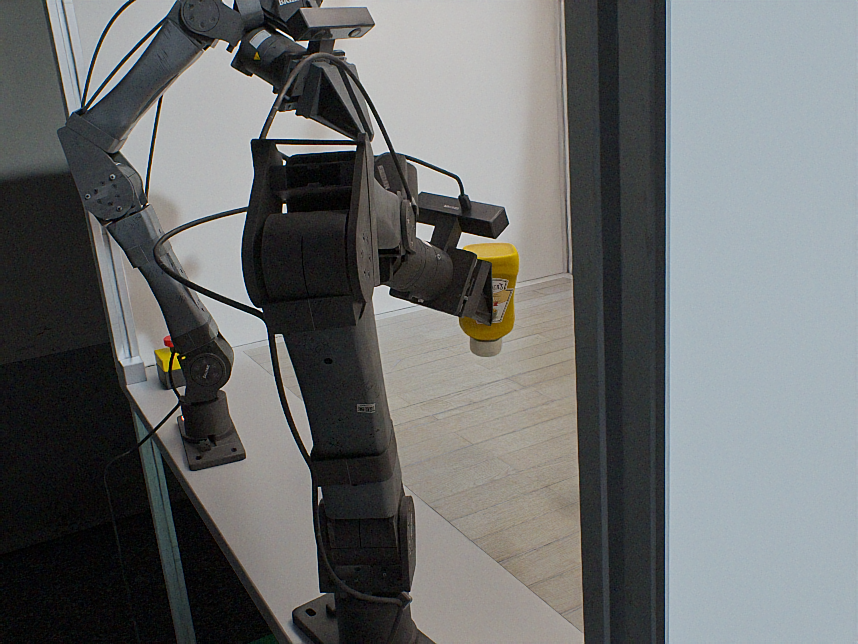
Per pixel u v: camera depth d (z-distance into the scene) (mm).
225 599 2355
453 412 1246
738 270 260
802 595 316
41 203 2492
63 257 2554
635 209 252
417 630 758
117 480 2783
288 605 827
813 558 314
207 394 1165
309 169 601
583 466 304
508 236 1890
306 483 1069
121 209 1078
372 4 1620
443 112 1744
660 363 257
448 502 994
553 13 1819
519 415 1217
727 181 249
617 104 262
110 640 2220
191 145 1515
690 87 235
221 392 1217
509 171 1853
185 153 1513
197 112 1507
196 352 1155
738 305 264
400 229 808
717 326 261
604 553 305
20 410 2590
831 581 323
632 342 266
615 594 311
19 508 2652
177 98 1486
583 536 314
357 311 582
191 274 1565
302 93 1039
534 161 1879
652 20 232
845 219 280
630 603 297
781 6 245
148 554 2613
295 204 653
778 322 275
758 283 266
